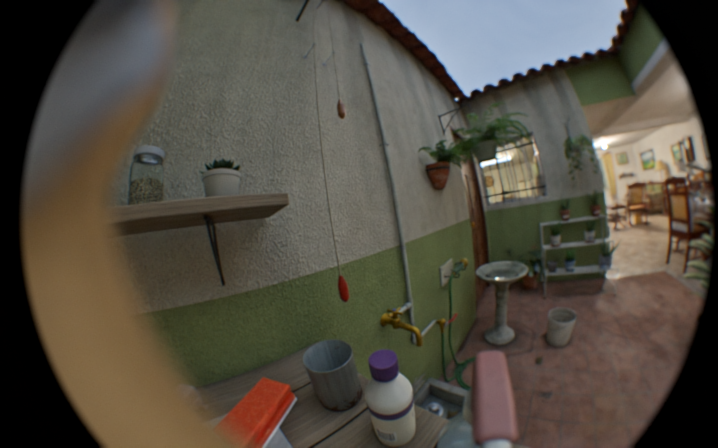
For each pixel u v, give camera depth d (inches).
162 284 8.86
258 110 16.37
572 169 47.24
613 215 91.56
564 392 15.16
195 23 9.01
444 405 26.44
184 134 10.95
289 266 17.52
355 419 7.58
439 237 41.22
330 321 19.70
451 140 60.35
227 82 13.60
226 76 13.43
